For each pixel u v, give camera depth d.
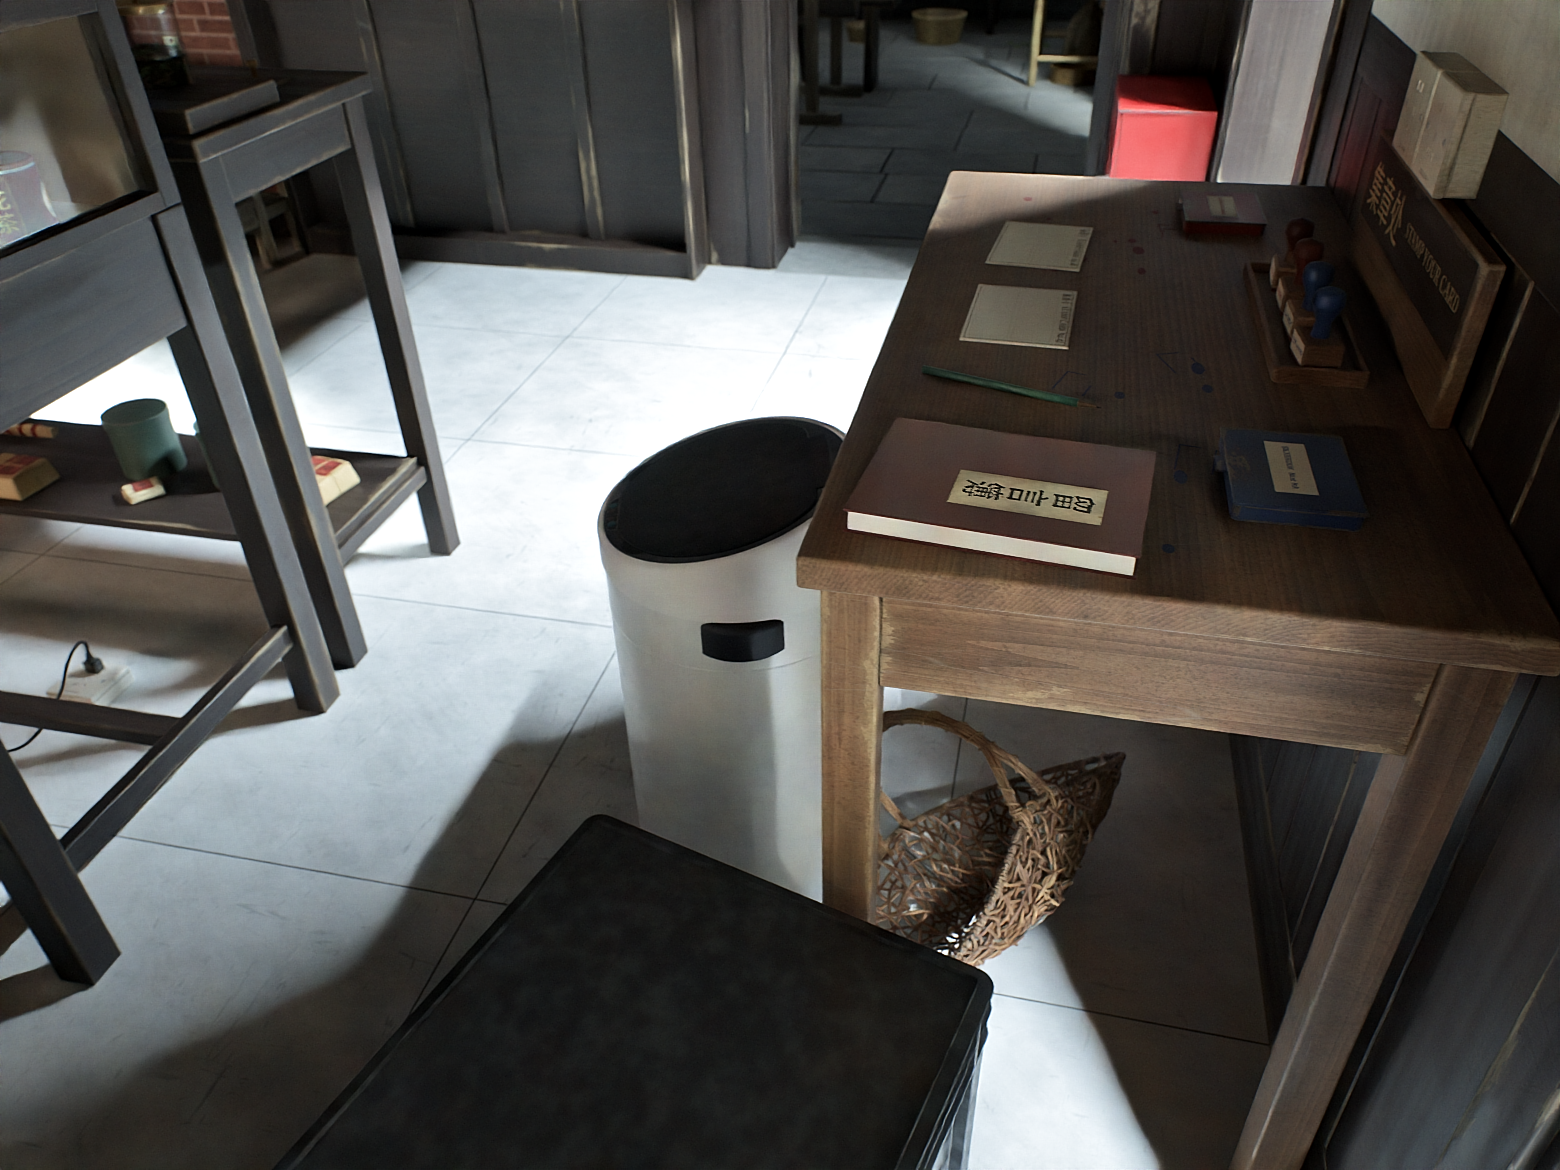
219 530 1.876
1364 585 0.770
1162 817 1.611
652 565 1.111
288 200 3.596
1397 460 0.909
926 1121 0.817
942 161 4.420
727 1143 0.806
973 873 1.516
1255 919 1.450
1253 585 0.772
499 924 0.965
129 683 1.890
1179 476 0.894
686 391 2.778
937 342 1.118
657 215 3.407
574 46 3.170
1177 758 1.707
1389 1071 0.936
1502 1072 0.719
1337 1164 1.049
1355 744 0.818
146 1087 1.306
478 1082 0.848
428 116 3.395
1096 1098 1.272
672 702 1.206
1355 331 1.119
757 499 1.160
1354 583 0.772
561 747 1.751
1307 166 1.626
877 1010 0.890
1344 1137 1.038
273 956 1.447
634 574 1.130
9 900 1.531
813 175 4.296
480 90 3.300
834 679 0.886
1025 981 1.395
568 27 3.145
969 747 1.734
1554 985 0.667
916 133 4.778
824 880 1.022
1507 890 0.763
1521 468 0.822
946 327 1.148
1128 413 0.985
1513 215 0.891
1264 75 2.461
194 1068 1.323
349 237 3.586
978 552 0.809
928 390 1.030
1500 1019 0.753
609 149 3.326
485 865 1.561
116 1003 1.397
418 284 3.414
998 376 1.051
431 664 1.924
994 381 1.027
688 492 1.208
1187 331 1.128
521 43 3.213
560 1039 0.875
